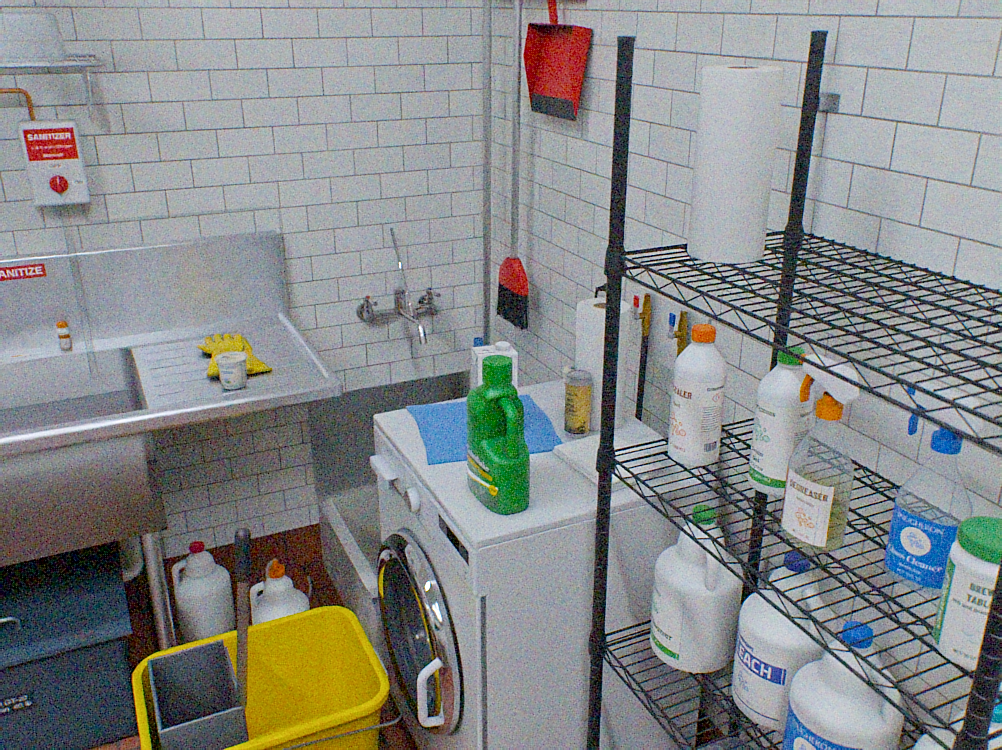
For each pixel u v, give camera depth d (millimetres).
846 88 1514
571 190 2394
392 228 2772
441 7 2615
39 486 2005
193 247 2501
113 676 2281
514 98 2443
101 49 2293
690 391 1506
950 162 1360
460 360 3044
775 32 1639
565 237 2466
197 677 2062
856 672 1131
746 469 1918
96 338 2476
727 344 1906
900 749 1653
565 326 2550
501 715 1837
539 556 1735
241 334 2546
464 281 2948
